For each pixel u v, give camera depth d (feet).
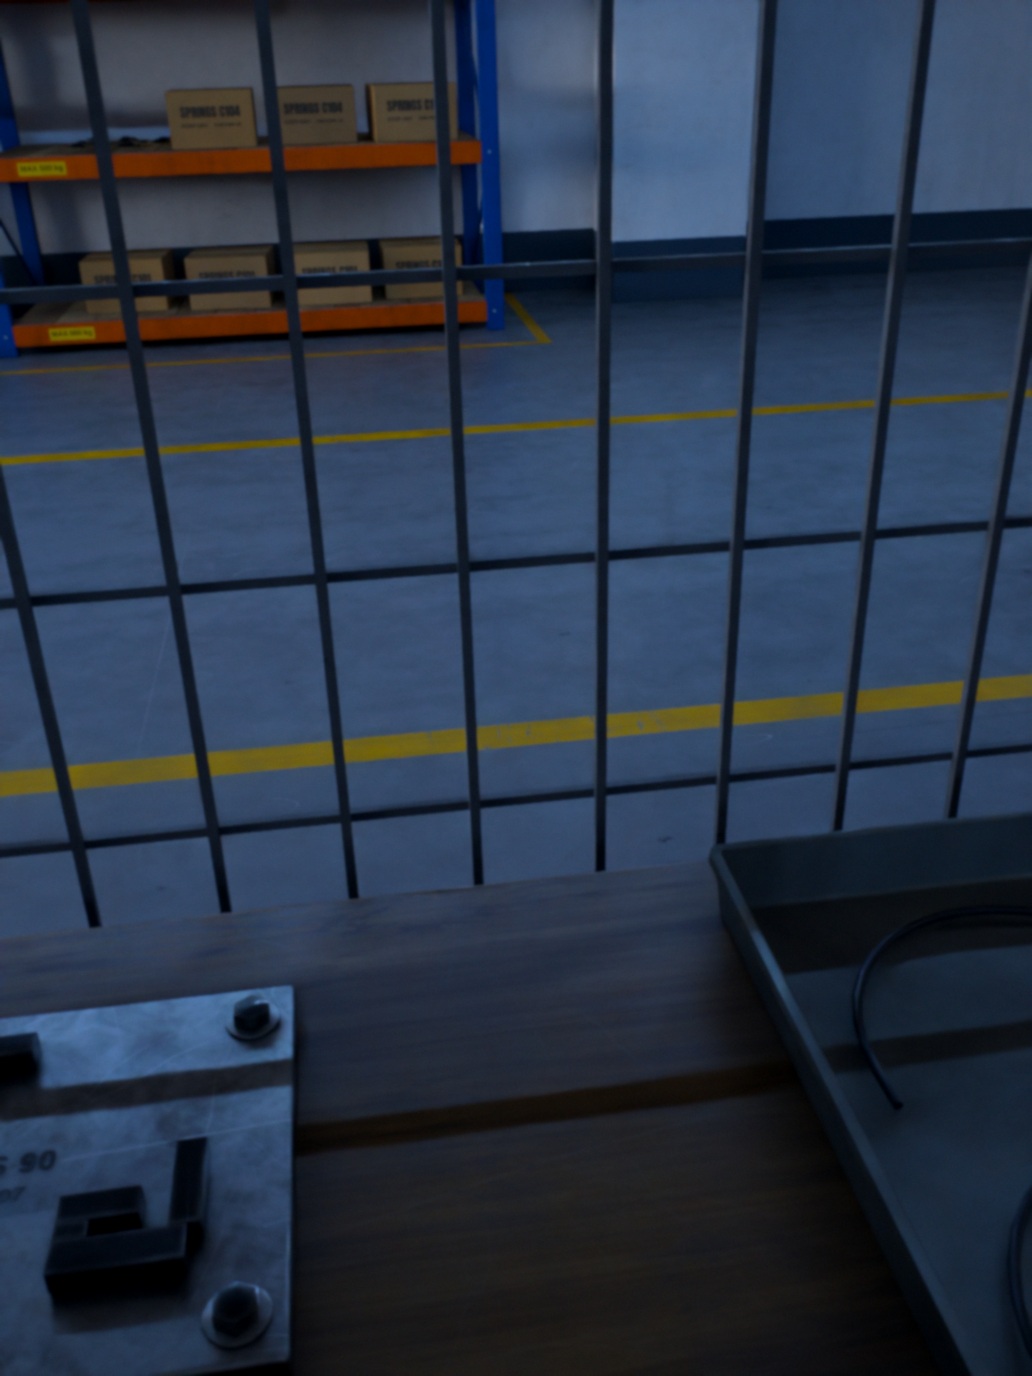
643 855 6.015
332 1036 1.243
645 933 1.373
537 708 7.359
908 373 14.265
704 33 16.969
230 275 16.476
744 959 1.314
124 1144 1.084
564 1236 1.029
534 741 7.015
